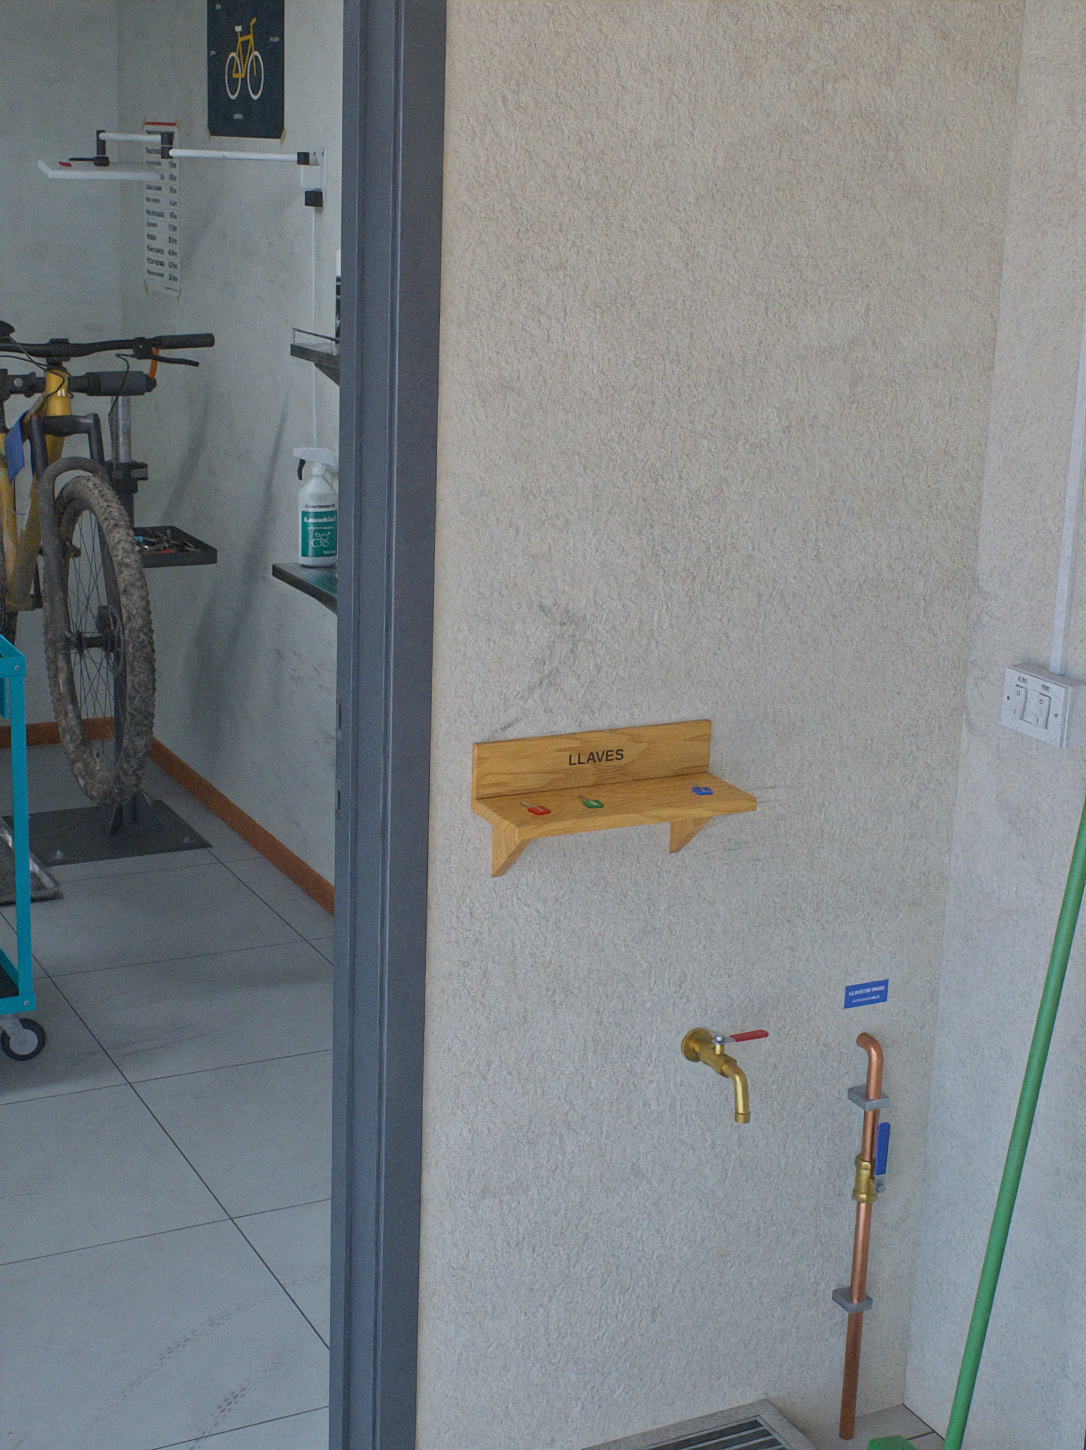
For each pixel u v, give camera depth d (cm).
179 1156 402.4
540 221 255.2
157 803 608.4
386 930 268.1
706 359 270.2
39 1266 362.1
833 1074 308.7
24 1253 366.1
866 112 272.0
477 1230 286.9
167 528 565.7
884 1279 323.2
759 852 292.9
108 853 565.3
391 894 267.0
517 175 252.5
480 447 258.9
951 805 306.4
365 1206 281.6
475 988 277.4
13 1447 312.5
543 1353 297.1
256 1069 440.8
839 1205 315.4
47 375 488.3
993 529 294.0
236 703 582.2
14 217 623.0
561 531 266.8
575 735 273.6
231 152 498.8
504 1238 289.3
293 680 541.5
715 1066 289.0
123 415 556.3
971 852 304.5
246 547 564.0
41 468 481.7
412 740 263.1
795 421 278.5
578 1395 301.7
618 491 269.1
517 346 257.9
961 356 288.0
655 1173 298.3
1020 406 286.8
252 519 557.9
